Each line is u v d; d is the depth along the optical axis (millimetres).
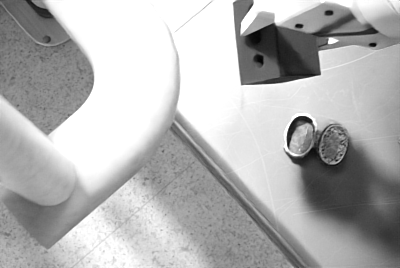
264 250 1632
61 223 391
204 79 819
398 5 431
